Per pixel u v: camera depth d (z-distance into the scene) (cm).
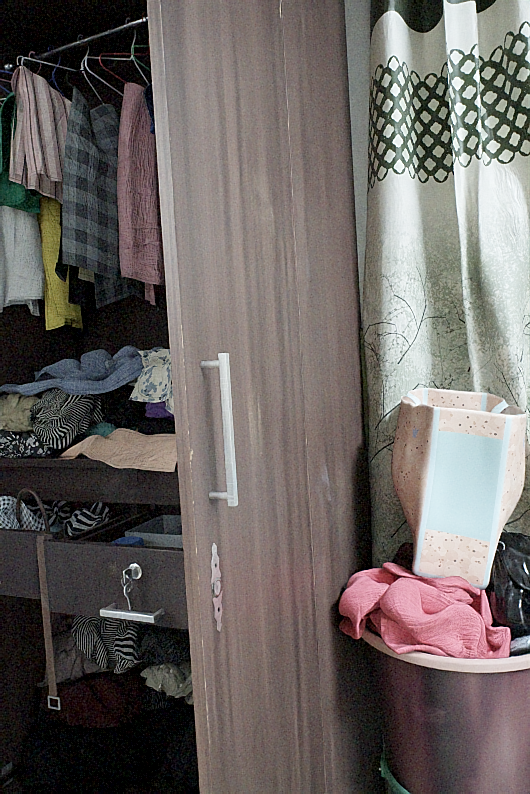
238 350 84.3
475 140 128.9
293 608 101.5
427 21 139.8
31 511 153.5
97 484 137.2
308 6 121.9
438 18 136.3
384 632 109.4
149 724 150.5
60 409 142.6
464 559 114.0
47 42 162.9
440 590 111.4
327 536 120.9
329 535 122.1
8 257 154.7
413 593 109.3
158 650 140.6
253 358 89.2
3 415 147.4
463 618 106.7
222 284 80.2
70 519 144.7
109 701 144.5
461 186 131.2
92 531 124.9
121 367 149.4
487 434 111.1
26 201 151.6
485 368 132.6
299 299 110.8
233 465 72.8
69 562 107.7
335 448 128.0
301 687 103.8
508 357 124.8
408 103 136.2
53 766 148.3
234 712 78.6
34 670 163.7
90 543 106.2
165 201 69.2
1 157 137.8
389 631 109.6
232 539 80.1
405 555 133.6
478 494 113.5
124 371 148.9
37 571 116.3
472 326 132.0
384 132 135.3
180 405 70.2
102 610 101.3
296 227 110.7
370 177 143.8
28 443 142.3
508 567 113.5
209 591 73.4
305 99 118.0
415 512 119.5
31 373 166.6
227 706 76.8
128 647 143.9
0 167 139.5
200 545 71.7
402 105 133.6
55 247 158.7
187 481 70.6
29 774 150.7
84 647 149.0
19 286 154.3
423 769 112.2
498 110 131.4
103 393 150.0
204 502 73.1
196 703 72.2
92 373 154.1
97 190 136.7
